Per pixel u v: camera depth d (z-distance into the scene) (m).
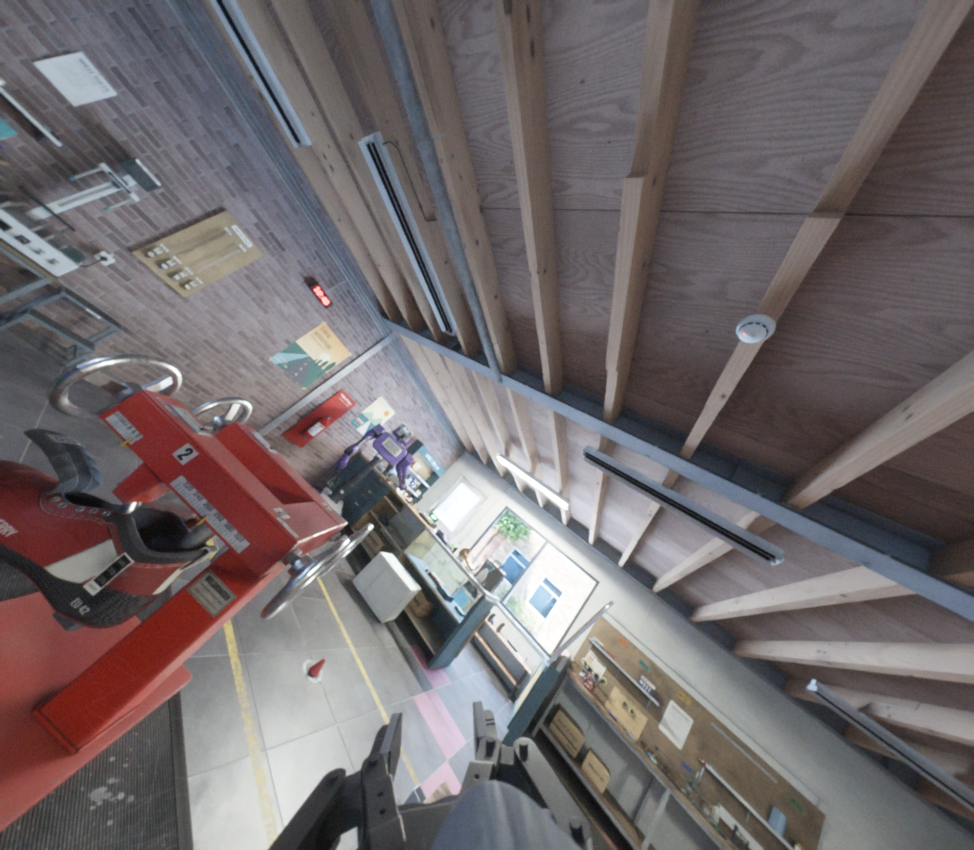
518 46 1.109
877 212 0.911
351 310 4.103
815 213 0.865
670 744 3.876
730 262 1.250
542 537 5.954
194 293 2.948
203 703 1.260
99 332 2.580
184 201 2.652
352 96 2.064
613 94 1.136
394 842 0.107
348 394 4.629
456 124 1.613
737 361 1.288
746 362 1.265
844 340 1.172
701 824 3.103
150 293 2.746
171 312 2.892
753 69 0.886
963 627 1.682
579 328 2.117
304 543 0.435
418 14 1.299
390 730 0.175
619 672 4.417
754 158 1.005
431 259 2.484
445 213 1.714
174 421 0.399
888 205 0.889
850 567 1.939
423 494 6.790
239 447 0.577
